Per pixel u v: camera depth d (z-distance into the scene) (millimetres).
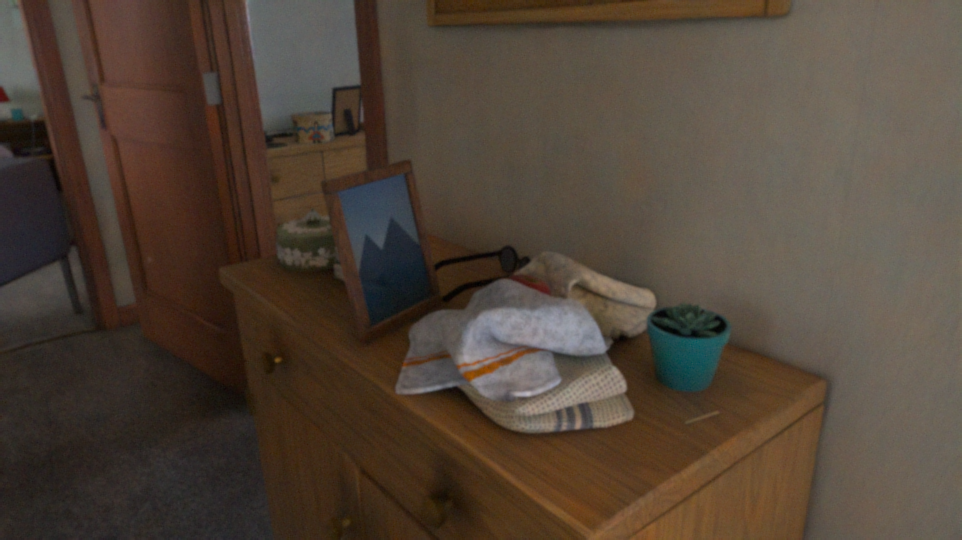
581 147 942
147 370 2601
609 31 859
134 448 2110
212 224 2166
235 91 2044
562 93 947
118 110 2407
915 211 633
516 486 568
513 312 700
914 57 605
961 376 635
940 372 648
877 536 736
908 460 691
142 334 2918
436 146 1216
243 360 2286
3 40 5480
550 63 951
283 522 1215
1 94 5400
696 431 630
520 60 997
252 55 2056
